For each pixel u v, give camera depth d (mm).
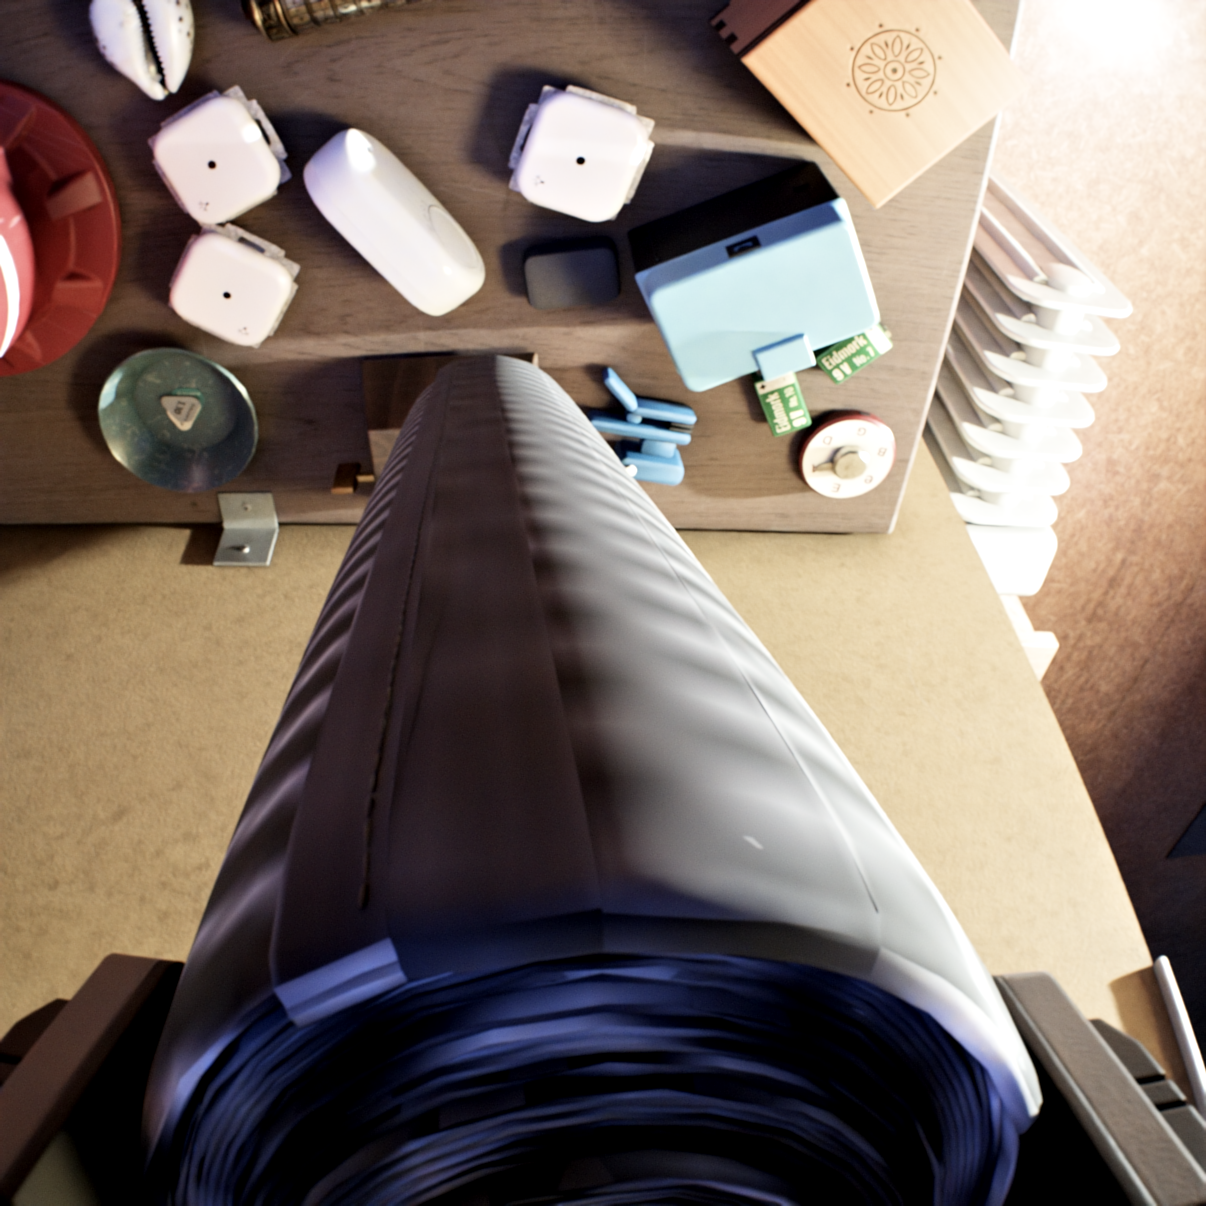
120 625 648
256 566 700
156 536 717
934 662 675
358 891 56
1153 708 2221
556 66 524
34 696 596
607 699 76
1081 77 1264
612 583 106
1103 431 1692
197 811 548
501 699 77
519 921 53
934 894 72
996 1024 62
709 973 63
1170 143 1326
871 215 592
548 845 58
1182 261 1464
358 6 457
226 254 544
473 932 53
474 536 123
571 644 87
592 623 93
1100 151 1343
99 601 663
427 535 126
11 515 701
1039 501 1075
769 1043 61
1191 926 3039
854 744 618
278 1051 61
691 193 580
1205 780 2448
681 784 65
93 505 702
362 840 61
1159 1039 471
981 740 625
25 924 480
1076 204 1404
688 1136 59
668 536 155
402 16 498
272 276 556
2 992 449
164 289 596
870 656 675
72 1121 61
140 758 570
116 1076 69
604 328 638
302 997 53
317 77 517
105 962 82
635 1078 59
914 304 634
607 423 661
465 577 108
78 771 558
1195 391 1637
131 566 691
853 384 673
